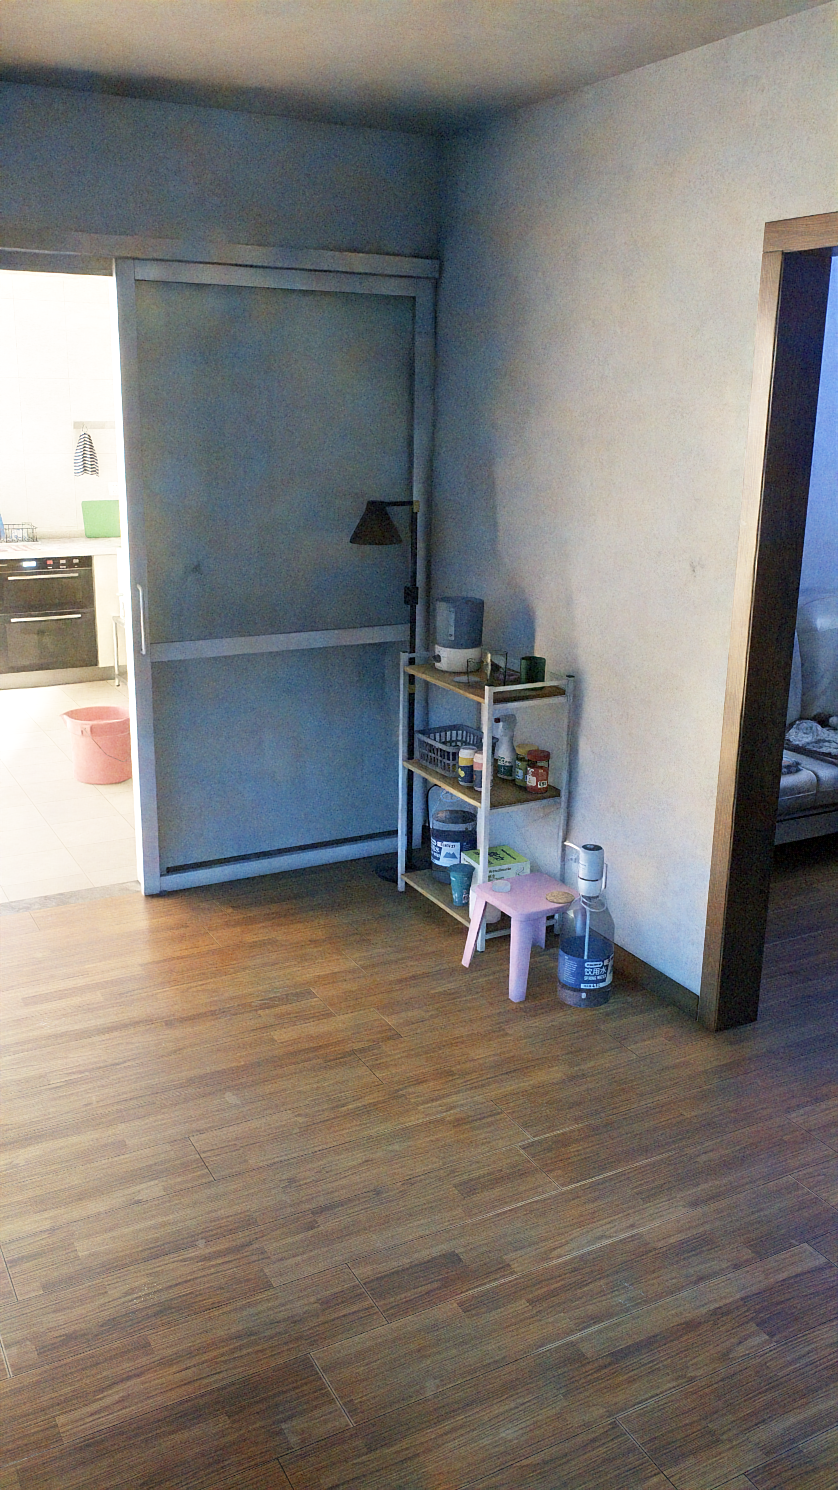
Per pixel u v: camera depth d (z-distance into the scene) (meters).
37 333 7.492
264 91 3.695
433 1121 3.079
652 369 3.452
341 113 3.967
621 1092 3.222
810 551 5.615
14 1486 2.035
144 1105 3.127
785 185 2.955
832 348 5.384
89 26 3.065
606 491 3.697
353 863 4.765
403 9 2.887
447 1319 2.420
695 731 3.466
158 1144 2.966
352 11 2.909
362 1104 3.148
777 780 3.403
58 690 7.424
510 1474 2.074
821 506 5.580
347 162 4.169
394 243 4.318
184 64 3.406
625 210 3.476
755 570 3.183
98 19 3.006
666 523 3.474
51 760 6.021
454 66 3.378
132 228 3.894
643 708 3.659
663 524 3.486
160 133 3.866
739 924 3.471
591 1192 2.814
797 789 4.541
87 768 5.638
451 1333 2.384
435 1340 2.365
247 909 4.324
